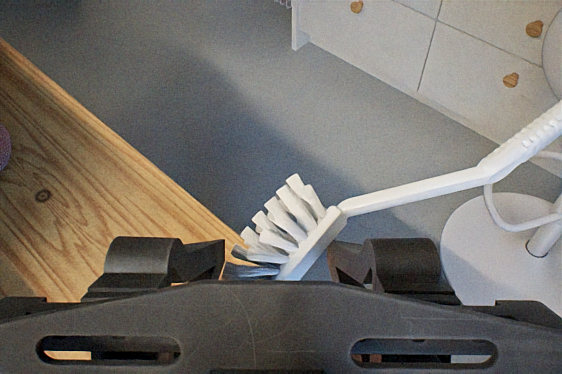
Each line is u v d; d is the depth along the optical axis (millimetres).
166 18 1845
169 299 108
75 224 419
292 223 198
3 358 111
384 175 1371
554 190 1327
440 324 108
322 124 1495
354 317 108
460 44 1249
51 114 501
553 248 1182
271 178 1373
